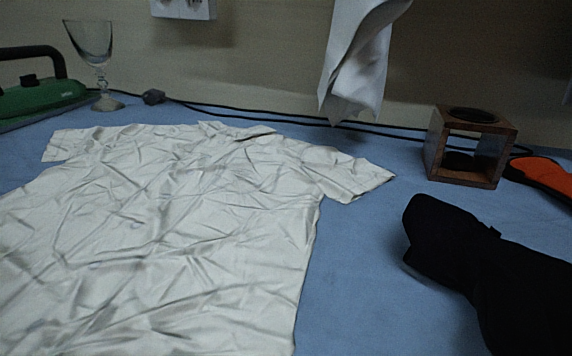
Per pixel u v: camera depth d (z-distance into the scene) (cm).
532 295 24.7
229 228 37.2
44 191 42.1
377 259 34.3
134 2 74.6
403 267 33.5
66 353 22.9
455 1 60.5
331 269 32.7
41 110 67.7
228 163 50.3
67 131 59.9
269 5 68.2
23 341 23.7
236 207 41.0
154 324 25.5
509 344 20.7
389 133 68.5
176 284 29.6
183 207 40.3
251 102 79.5
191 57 77.7
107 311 26.2
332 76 51.3
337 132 67.5
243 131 61.3
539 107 65.4
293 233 37.0
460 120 46.5
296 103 76.9
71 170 47.1
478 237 31.0
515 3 58.5
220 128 62.0
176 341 24.3
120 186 43.7
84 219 36.9
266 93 77.5
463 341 26.4
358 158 55.4
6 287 28.1
